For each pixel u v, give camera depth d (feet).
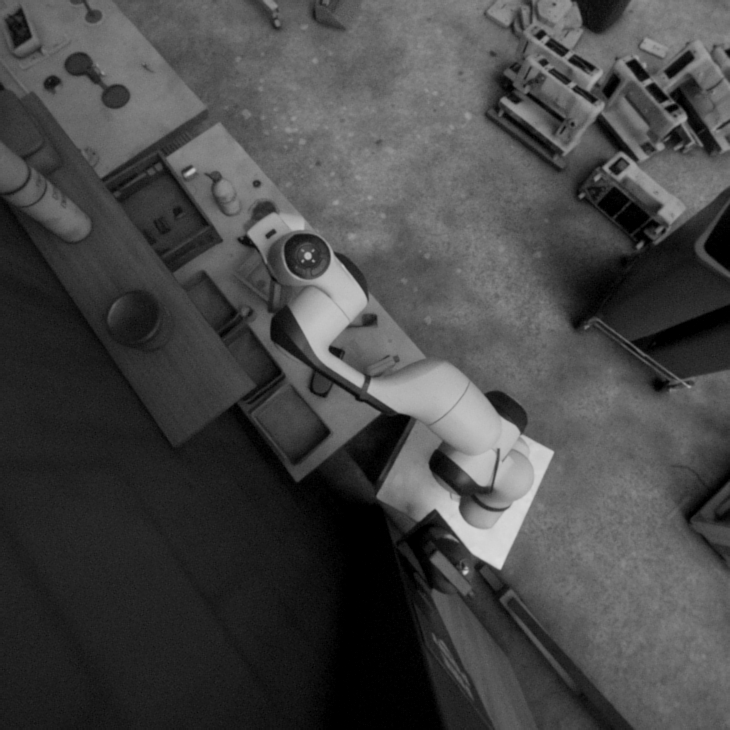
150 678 1.126
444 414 2.334
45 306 2.182
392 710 1.516
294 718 1.574
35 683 0.862
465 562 3.040
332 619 2.705
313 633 2.285
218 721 1.231
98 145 5.204
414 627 1.996
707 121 7.376
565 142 7.593
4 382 1.454
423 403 2.335
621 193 7.312
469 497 3.482
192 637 1.392
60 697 0.886
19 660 0.866
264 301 4.722
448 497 4.687
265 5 8.455
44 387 1.653
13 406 1.408
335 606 2.946
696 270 4.705
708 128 7.438
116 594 1.230
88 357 2.220
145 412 2.392
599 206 7.739
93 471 1.556
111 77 5.434
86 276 2.618
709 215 4.928
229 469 3.033
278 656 1.791
